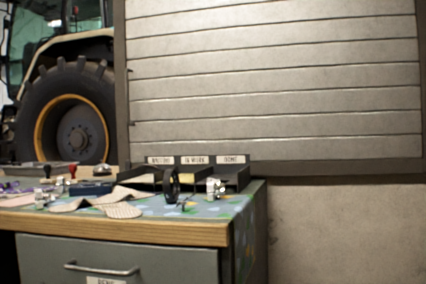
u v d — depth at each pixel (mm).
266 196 1274
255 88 1258
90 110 4657
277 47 1231
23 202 969
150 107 1362
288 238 1288
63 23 4978
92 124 4593
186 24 1310
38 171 1581
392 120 1147
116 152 4242
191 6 1301
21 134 4590
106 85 4221
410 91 1126
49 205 924
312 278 1272
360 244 1223
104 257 772
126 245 756
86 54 5282
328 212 1247
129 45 1372
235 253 747
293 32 1214
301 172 1230
